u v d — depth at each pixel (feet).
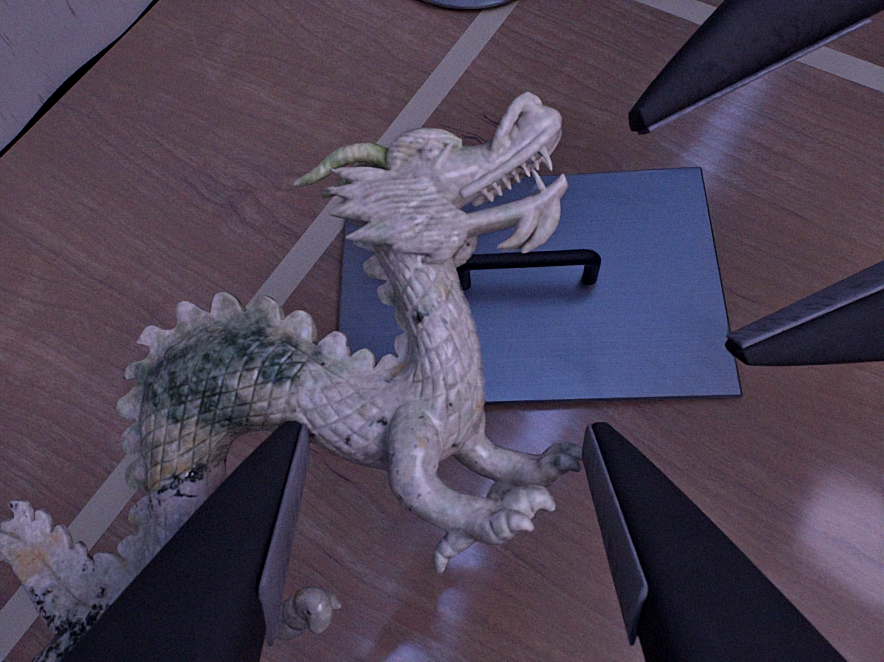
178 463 0.558
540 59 2.003
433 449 0.489
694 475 1.515
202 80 2.090
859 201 1.735
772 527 1.460
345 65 2.062
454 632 1.437
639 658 1.388
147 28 2.195
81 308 1.820
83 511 1.607
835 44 1.927
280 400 0.534
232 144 1.985
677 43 1.980
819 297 0.538
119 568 0.599
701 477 1.512
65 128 2.065
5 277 1.879
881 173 1.759
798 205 1.746
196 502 0.563
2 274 1.883
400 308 0.538
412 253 0.510
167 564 0.402
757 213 1.748
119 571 0.599
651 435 1.556
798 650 0.357
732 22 0.476
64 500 1.622
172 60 2.132
